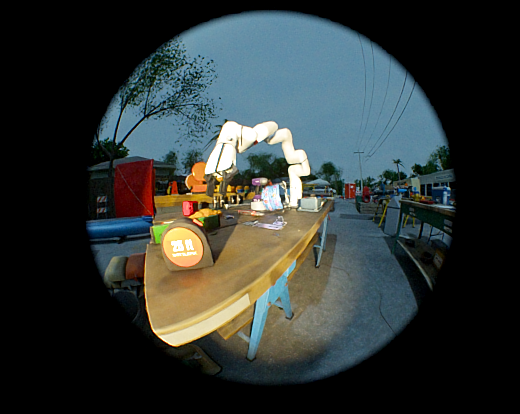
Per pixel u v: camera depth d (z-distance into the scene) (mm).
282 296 354
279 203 555
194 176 843
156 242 155
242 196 1177
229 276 124
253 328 214
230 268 143
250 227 355
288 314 448
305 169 756
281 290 299
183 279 94
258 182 1048
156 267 91
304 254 970
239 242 240
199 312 55
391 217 1377
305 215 520
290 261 205
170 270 100
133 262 336
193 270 119
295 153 732
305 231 306
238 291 99
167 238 100
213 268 136
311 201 628
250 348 173
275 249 210
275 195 548
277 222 401
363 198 3825
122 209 323
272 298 254
